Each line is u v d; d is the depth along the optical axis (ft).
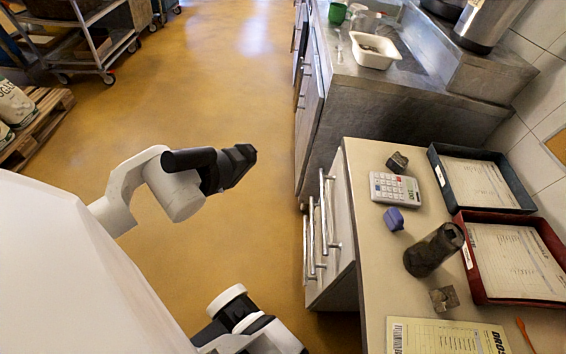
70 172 4.966
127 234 4.330
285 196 5.189
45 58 6.105
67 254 0.176
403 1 3.633
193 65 7.841
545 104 2.413
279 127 6.389
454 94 2.720
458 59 2.406
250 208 4.947
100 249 0.215
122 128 5.899
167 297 3.784
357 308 3.576
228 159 1.661
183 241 4.398
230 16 10.703
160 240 4.352
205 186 1.488
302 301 3.987
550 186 2.307
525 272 1.883
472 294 1.773
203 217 4.726
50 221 0.187
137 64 7.721
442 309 1.628
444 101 2.752
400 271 1.893
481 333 1.595
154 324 0.235
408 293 1.787
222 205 4.923
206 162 1.403
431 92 2.679
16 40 6.795
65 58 6.240
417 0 3.549
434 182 2.496
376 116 3.012
